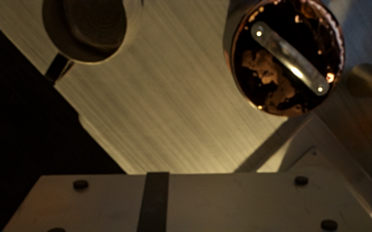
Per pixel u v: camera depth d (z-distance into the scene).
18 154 1.350
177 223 0.168
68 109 1.315
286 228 0.167
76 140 1.354
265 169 0.623
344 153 0.628
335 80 0.461
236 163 0.631
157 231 0.160
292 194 0.195
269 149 0.629
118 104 0.578
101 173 1.406
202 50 0.564
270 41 0.423
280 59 0.419
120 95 0.574
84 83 0.563
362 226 0.171
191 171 0.628
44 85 1.279
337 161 0.632
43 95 1.290
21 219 0.166
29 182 1.389
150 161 0.615
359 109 0.622
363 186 0.653
